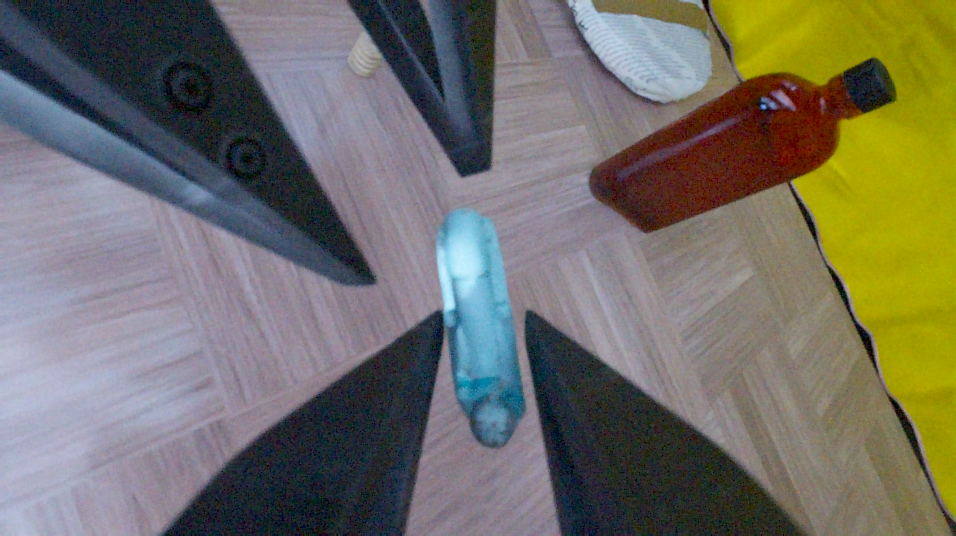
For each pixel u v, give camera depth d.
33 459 0.197
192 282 0.247
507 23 0.448
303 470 0.063
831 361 0.618
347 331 0.284
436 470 0.290
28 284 0.212
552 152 0.432
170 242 0.246
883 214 0.642
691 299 0.486
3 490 0.190
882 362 0.689
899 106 0.588
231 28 0.297
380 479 0.072
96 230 0.231
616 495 0.059
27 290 0.211
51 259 0.218
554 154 0.432
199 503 0.057
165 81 0.055
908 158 0.606
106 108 0.055
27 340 0.206
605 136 0.484
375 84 0.345
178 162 0.063
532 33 0.465
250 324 0.256
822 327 0.631
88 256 0.226
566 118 0.457
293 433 0.071
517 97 0.427
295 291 0.274
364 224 0.309
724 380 0.478
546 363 0.097
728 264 0.545
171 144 0.059
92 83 0.051
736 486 0.060
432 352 0.108
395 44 0.112
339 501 0.059
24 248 0.214
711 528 0.054
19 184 0.220
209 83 0.059
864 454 0.596
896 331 0.684
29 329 0.208
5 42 0.067
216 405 0.237
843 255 0.680
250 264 0.265
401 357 0.094
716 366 0.477
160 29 0.054
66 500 0.199
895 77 0.593
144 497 0.213
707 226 0.543
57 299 0.216
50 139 0.071
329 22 0.339
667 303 0.462
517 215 0.386
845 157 0.648
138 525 0.209
